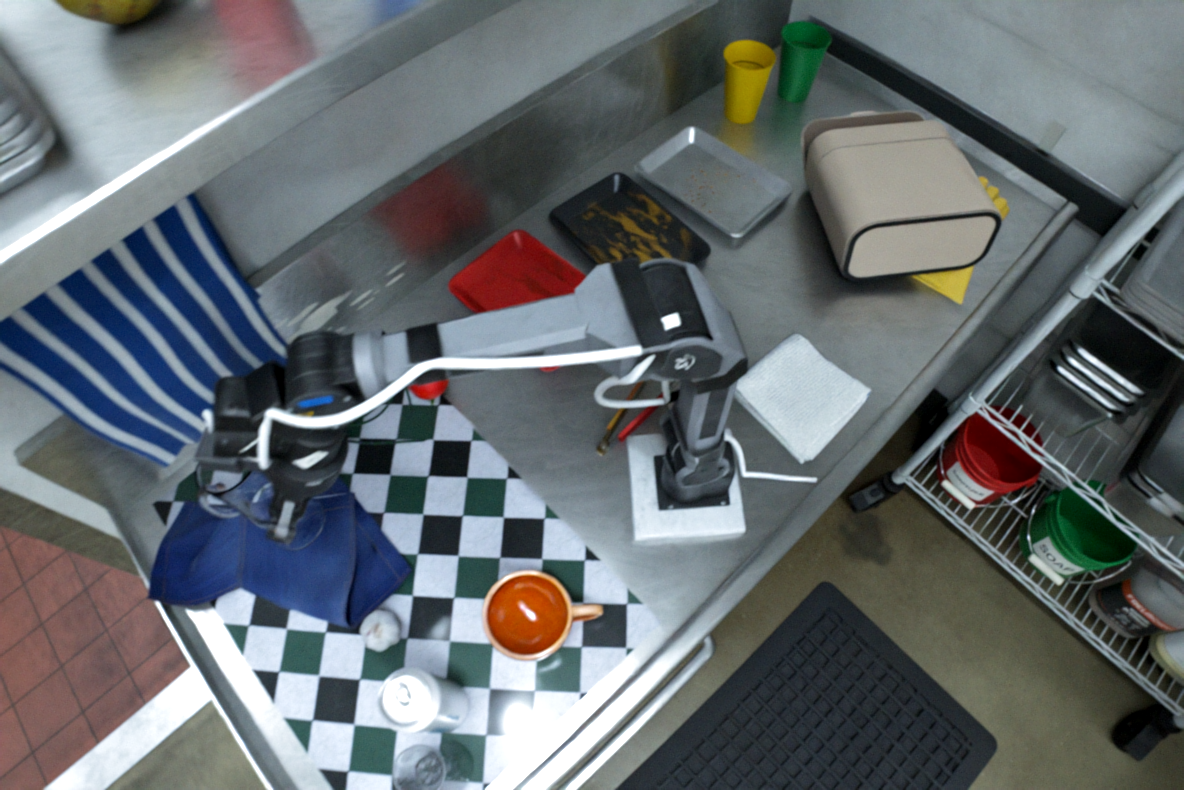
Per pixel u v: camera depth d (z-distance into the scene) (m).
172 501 0.920
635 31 1.078
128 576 1.742
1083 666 1.579
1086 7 0.941
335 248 0.903
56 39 0.438
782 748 1.518
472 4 0.460
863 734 1.524
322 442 0.540
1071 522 1.530
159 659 1.637
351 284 0.972
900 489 1.665
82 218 0.360
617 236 1.122
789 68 1.212
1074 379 1.092
